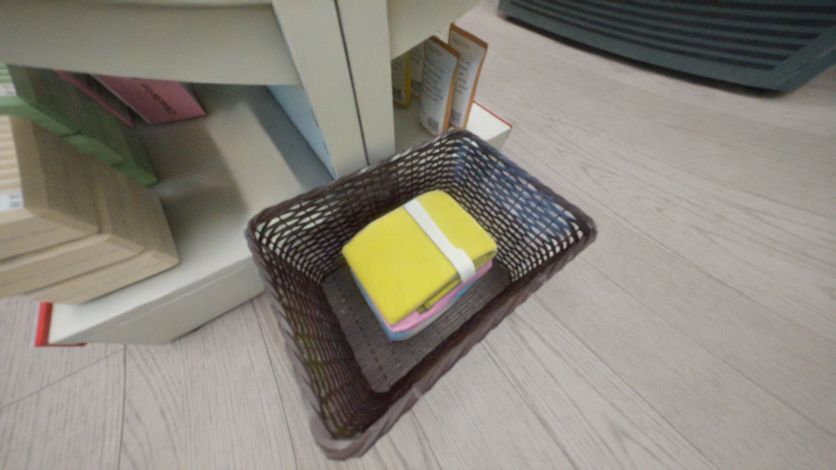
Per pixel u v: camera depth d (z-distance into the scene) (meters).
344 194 0.446
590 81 1.092
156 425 0.410
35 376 0.450
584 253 0.604
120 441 0.403
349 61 0.294
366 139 0.384
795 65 0.909
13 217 0.278
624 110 0.965
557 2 1.245
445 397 0.427
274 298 0.270
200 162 0.538
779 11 0.892
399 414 0.217
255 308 0.502
